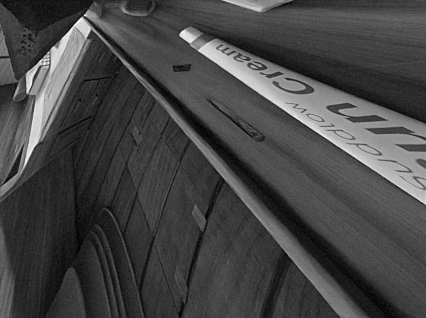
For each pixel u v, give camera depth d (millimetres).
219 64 159
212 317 681
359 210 125
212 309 681
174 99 201
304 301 565
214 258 676
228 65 150
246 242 624
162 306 787
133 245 898
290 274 576
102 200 1104
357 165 126
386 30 131
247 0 166
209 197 686
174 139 797
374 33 132
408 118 117
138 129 975
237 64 144
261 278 608
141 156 924
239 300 638
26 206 1216
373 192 123
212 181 682
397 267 121
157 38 253
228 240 651
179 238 751
